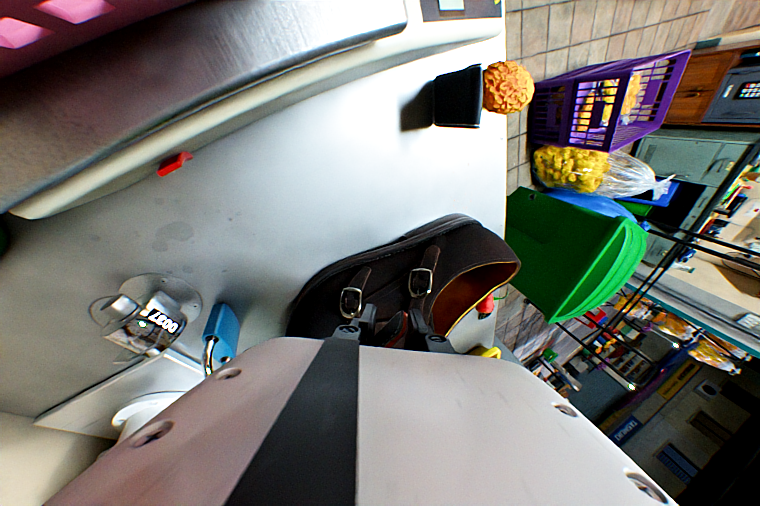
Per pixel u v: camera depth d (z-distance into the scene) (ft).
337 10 0.215
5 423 0.588
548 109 3.429
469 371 0.196
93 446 0.764
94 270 0.510
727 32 4.691
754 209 4.752
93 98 0.178
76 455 0.706
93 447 0.762
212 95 0.218
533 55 3.181
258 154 0.539
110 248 0.502
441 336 0.355
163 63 0.186
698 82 4.115
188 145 0.323
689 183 5.685
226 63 0.206
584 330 17.580
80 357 0.608
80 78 0.167
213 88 0.213
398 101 0.595
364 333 0.366
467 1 0.351
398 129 0.640
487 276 0.825
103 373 0.670
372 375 0.171
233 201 0.574
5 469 0.545
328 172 0.636
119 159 0.249
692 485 5.758
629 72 2.277
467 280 0.856
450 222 0.831
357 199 0.716
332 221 0.724
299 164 0.593
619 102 2.511
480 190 0.887
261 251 0.682
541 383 0.185
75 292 0.515
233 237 0.624
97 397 0.664
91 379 0.662
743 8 4.430
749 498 4.888
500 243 0.727
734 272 5.547
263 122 0.505
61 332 0.548
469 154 0.776
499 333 8.822
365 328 0.366
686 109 4.492
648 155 5.365
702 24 4.176
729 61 3.604
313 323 0.738
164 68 0.188
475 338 1.649
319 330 0.733
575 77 2.841
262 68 0.221
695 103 4.310
